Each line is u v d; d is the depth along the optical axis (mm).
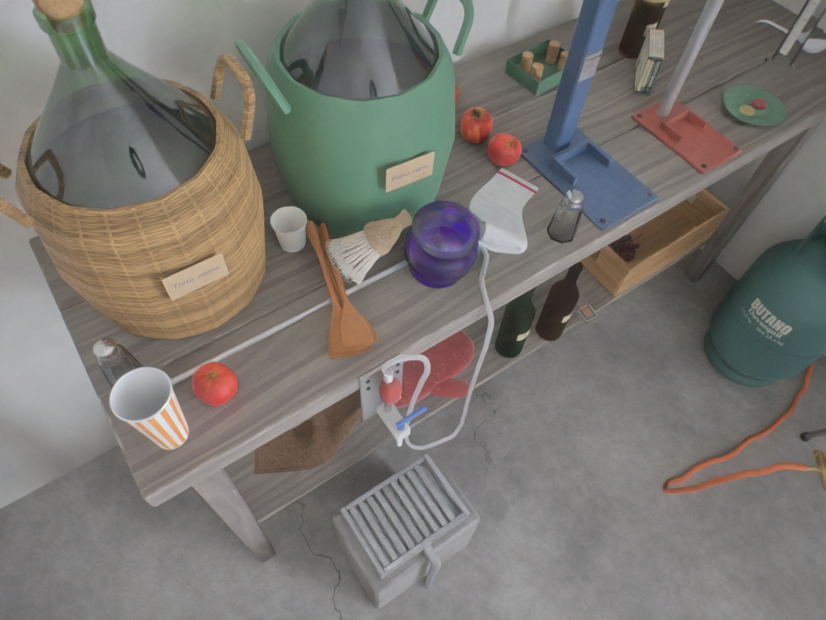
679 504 1698
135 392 816
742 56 1426
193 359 952
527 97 1321
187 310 889
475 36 1367
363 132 873
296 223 1077
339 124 871
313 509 1659
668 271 2140
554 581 1580
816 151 1697
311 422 1535
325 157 917
